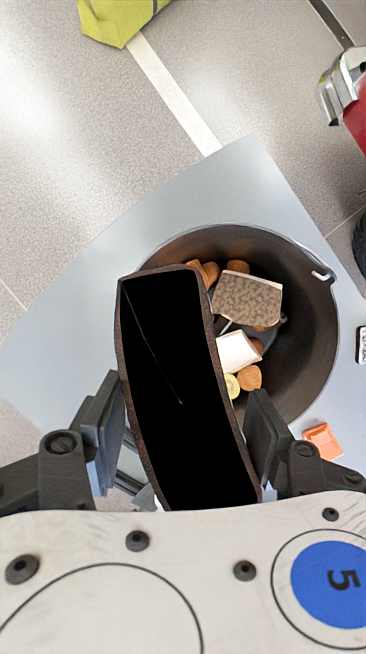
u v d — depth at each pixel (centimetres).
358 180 143.6
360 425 76.6
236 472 8.2
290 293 48.7
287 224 54.2
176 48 65.0
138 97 63.6
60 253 58.4
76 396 29.5
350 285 67.2
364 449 79.4
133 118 65.5
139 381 7.2
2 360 18.9
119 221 32.6
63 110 43.8
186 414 7.9
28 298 50.4
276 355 51.9
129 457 36.4
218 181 43.2
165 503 6.3
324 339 43.4
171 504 6.4
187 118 80.9
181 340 8.5
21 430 46.5
